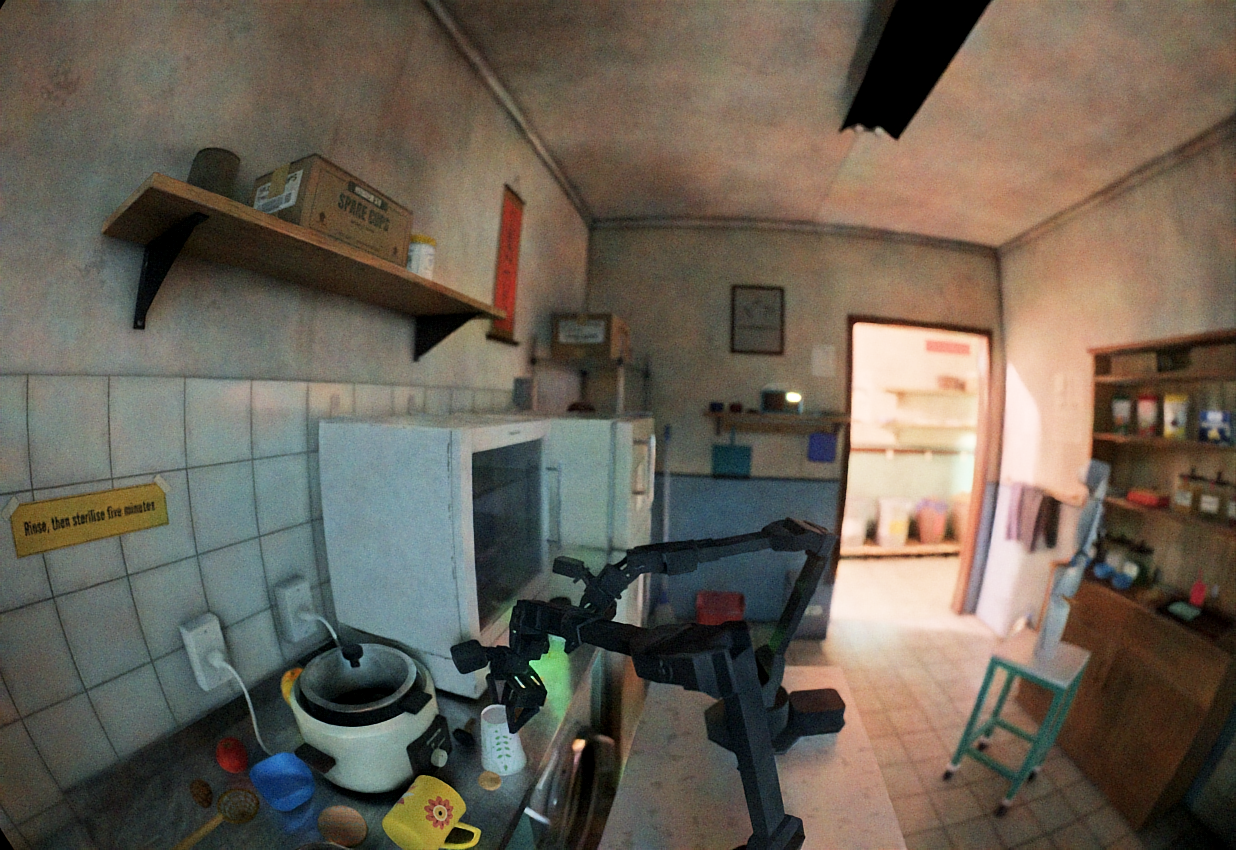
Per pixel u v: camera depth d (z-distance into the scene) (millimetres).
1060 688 860
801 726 735
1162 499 994
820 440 2653
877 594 3134
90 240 253
